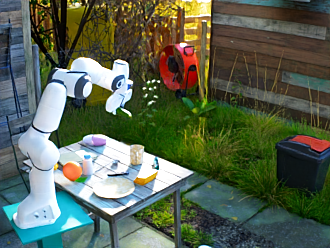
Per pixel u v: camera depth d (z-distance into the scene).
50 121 1.786
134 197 2.053
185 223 3.090
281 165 3.388
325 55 4.302
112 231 2.016
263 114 4.823
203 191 3.537
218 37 5.242
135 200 2.027
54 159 1.759
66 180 2.200
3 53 3.247
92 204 1.988
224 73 5.312
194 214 3.203
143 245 2.826
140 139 4.426
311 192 3.239
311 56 4.418
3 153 3.543
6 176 3.617
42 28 5.406
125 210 1.964
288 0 4.444
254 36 4.865
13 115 3.526
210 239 2.902
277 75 4.776
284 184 3.435
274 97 4.876
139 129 4.592
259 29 4.791
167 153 4.123
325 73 4.348
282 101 4.810
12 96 3.478
